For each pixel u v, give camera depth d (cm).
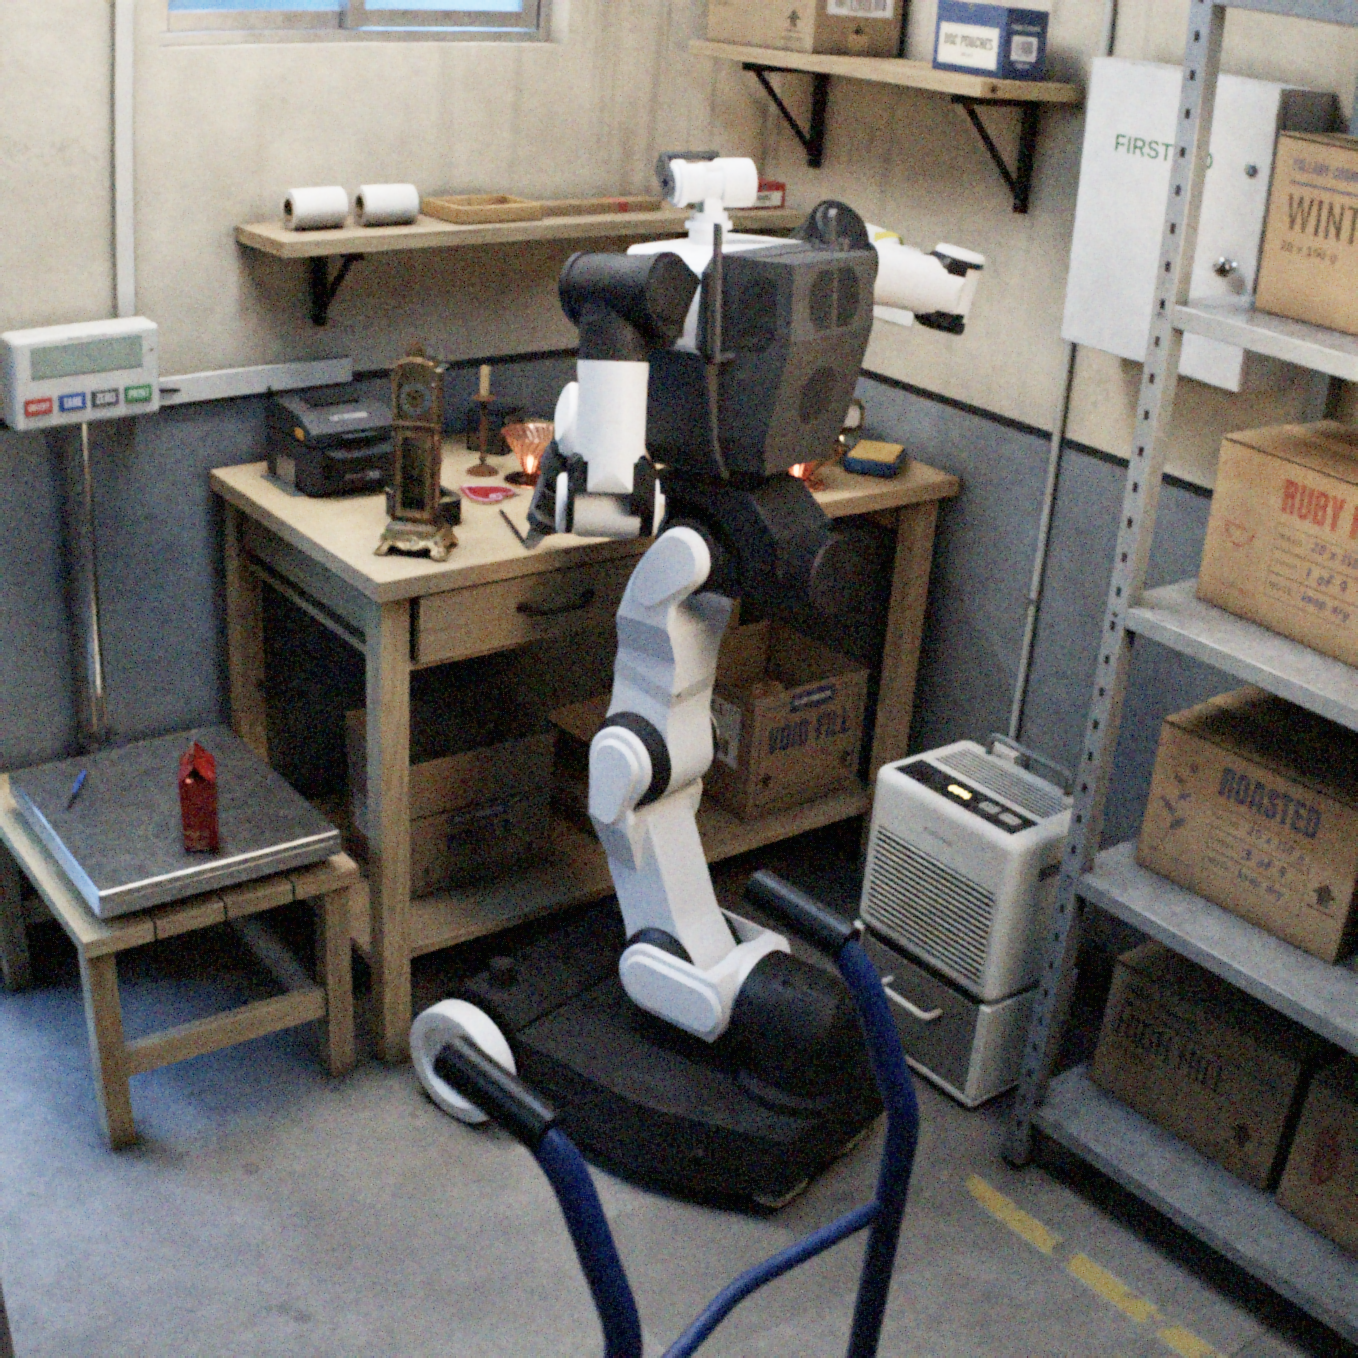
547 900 301.4
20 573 278.4
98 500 282.7
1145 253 256.5
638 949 264.8
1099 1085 271.3
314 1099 276.1
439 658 260.0
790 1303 240.5
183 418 287.2
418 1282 239.0
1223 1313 241.1
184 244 275.7
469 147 302.1
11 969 293.7
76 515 273.9
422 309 308.7
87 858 249.0
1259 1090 245.3
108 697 297.0
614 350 212.0
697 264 218.4
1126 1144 257.9
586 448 215.2
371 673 259.6
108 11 252.4
